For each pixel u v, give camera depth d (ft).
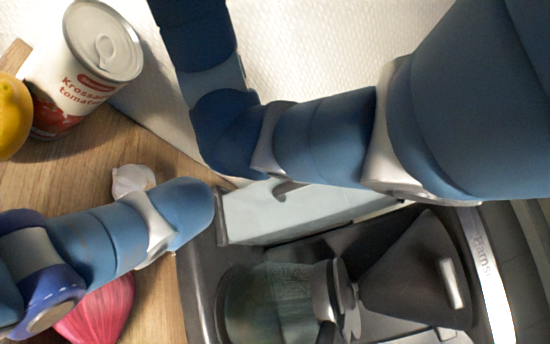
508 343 0.418
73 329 0.360
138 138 0.991
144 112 0.993
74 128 0.705
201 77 0.192
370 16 0.787
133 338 0.618
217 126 0.205
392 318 0.962
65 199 0.605
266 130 0.186
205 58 0.178
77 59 0.422
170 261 0.913
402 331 0.923
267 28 0.782
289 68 0.947
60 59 0.417
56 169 0.605
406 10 0.772
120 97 0.895
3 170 0.448
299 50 0.880
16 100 0.353
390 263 0.756
